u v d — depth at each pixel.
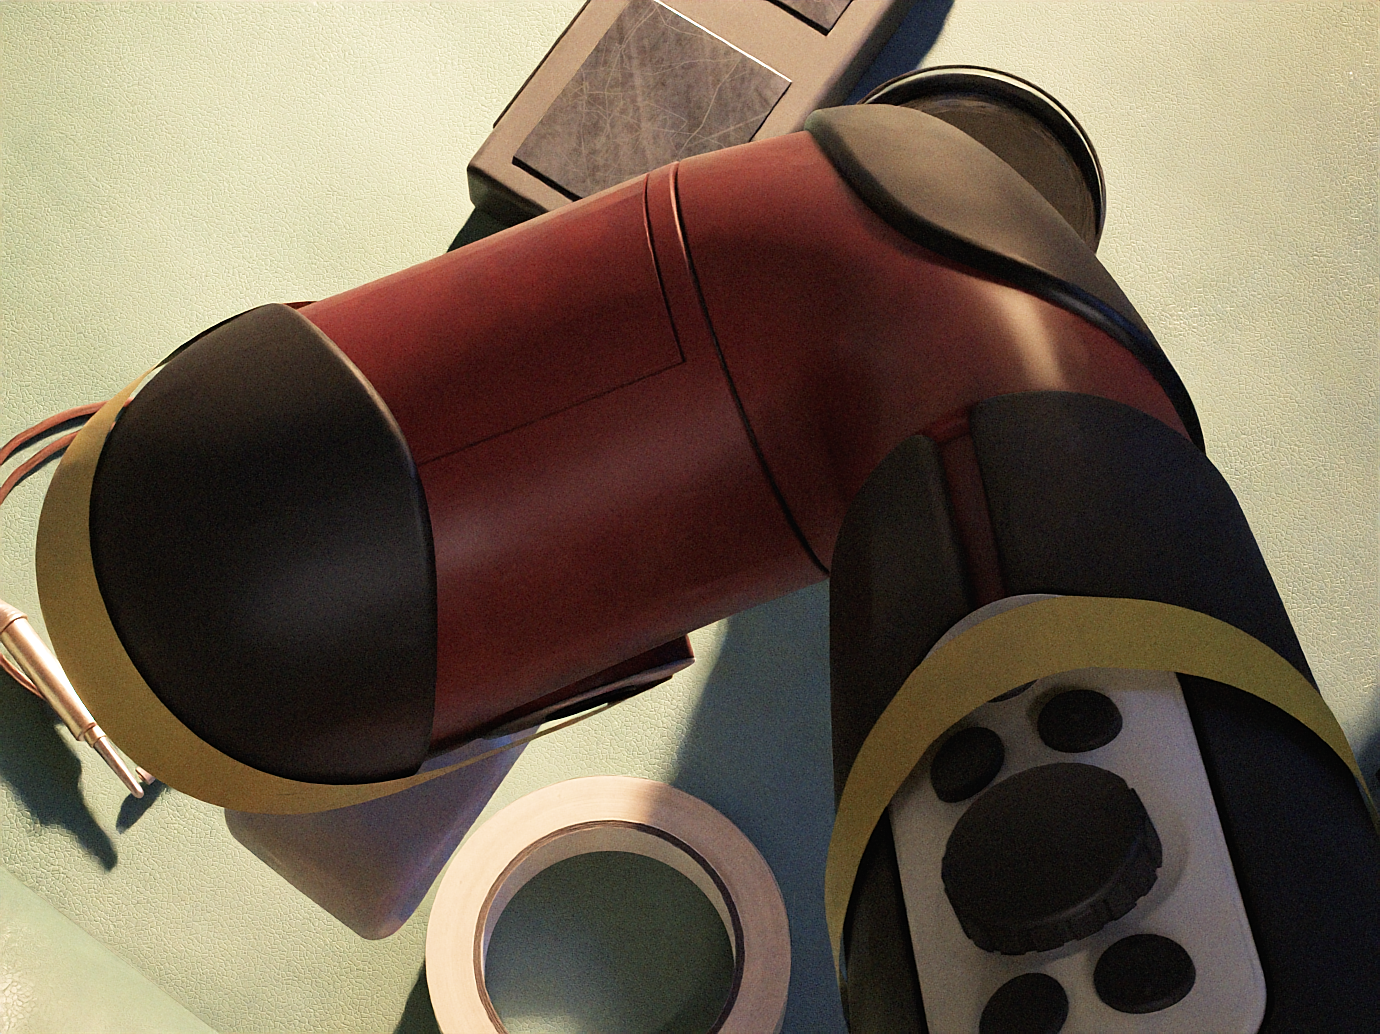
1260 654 0.591
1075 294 0.664
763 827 1.171
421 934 1.159
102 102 1.258
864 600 0.623
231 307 1.232
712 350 0.695
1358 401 1.222
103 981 1.097
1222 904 0.540
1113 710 0.569
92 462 0.727
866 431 0.659
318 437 0.704
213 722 0.716
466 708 0.729
